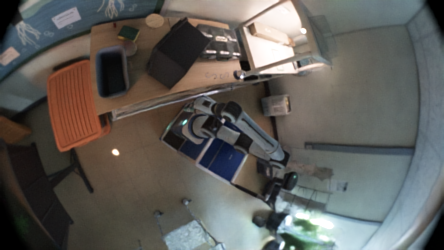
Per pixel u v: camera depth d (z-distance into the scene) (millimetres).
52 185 301
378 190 1052
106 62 403
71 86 470
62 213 270
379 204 976
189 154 1165
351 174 1551
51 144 592
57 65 382
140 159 1299
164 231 1366
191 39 444
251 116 2382
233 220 2134
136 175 1254
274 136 2832
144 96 562
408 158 581
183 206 1580
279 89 2406
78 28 293
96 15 312
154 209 1335
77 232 568
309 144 2157
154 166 1395
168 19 601
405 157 639
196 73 729
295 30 1196
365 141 1299
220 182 1964
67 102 455
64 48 328
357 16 616
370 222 1036
